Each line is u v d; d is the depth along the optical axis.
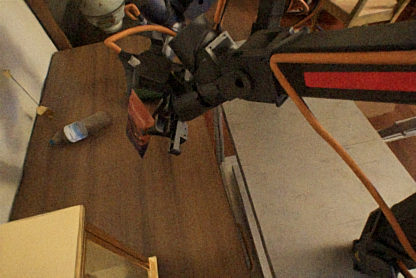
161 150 0.655
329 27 2.419
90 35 1.229
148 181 0.604
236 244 0.500
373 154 0.563
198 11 0.505
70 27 1.193
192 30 0.298
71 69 0.908
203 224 0.530
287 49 0.206
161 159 0.638
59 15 1.100
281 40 0.247
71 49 0.988
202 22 0.303
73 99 0.809
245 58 0.252
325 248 0.459
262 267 1.038
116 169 0.633
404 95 0.182
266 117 0.657
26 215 0.582
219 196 0.563
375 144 0.577
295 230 0.483
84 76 0.876
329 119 0.633
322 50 0.181
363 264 0.411
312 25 2.160
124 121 0.729
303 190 0.529
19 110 0.718
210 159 0.624
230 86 0.288
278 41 0.246
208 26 0.309
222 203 0.553
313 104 0.667
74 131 0.663
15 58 0.757
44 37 0.964
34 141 0.717
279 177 0.552
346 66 0.195
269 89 0.261
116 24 1.201
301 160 0.571
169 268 0.486
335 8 1.859
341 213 0.493
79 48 0.986
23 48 0.810
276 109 0.670
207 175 0.598
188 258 0.493
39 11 0.915
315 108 0.658
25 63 0.801
